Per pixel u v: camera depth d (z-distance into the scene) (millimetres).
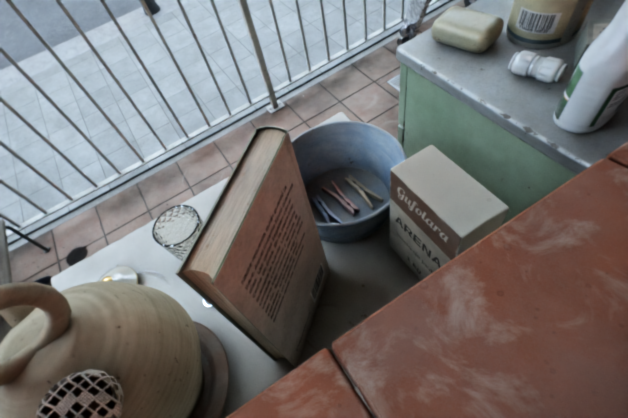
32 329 308
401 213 427
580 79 389
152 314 343
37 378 285
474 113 519
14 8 1120
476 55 537
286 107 1842
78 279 599
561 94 469
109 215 1659
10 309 330
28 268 1575
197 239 263
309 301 459
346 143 588
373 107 1728
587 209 257
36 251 1619
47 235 1660
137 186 1731
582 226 251
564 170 444
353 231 497
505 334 222
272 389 232
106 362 299
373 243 538
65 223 1680
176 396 338
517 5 506
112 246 624
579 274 233
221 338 501
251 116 1871
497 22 518
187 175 1708
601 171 272
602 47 364
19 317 332
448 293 243
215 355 474
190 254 259
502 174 537
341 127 569
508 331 222
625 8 348
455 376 214
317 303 498
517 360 213
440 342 227
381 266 516
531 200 516
